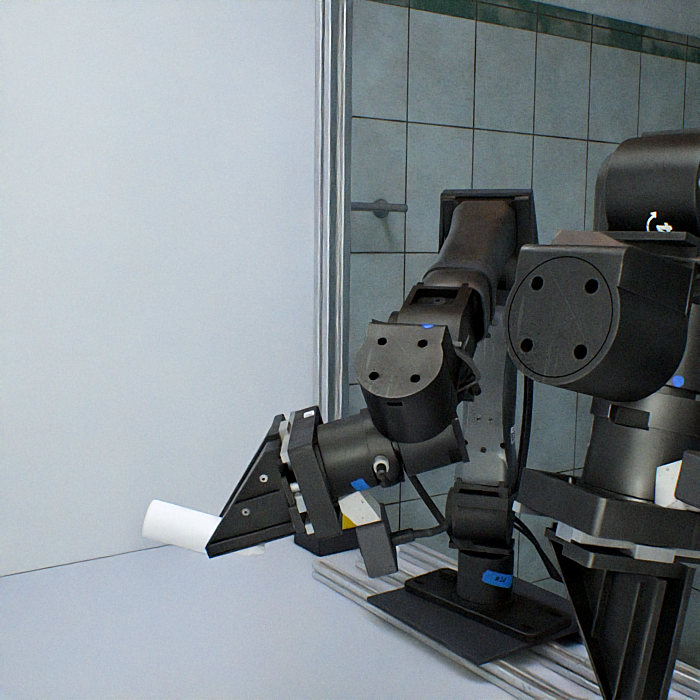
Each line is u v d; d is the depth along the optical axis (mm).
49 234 1109
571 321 384
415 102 2056
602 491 435
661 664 421
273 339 1307
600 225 463
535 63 2242
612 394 404
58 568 1152
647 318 382
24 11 1062
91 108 1121
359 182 1998
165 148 1182
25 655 910
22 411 1114
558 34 2273
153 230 1186
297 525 648
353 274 2016
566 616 936
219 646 939
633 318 374
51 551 1154
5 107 1063
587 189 2392
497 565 949
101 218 1144
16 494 1121
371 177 2013
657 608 413
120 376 1182
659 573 418
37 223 1100
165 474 1234
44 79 1085
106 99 1131
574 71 2319
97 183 1136
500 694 845
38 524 1141
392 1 1991
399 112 2035
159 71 1166
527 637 894
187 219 1211
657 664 423
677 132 459
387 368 592
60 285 1124
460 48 2109
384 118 2015
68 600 1051
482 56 2148
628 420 441
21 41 1065
